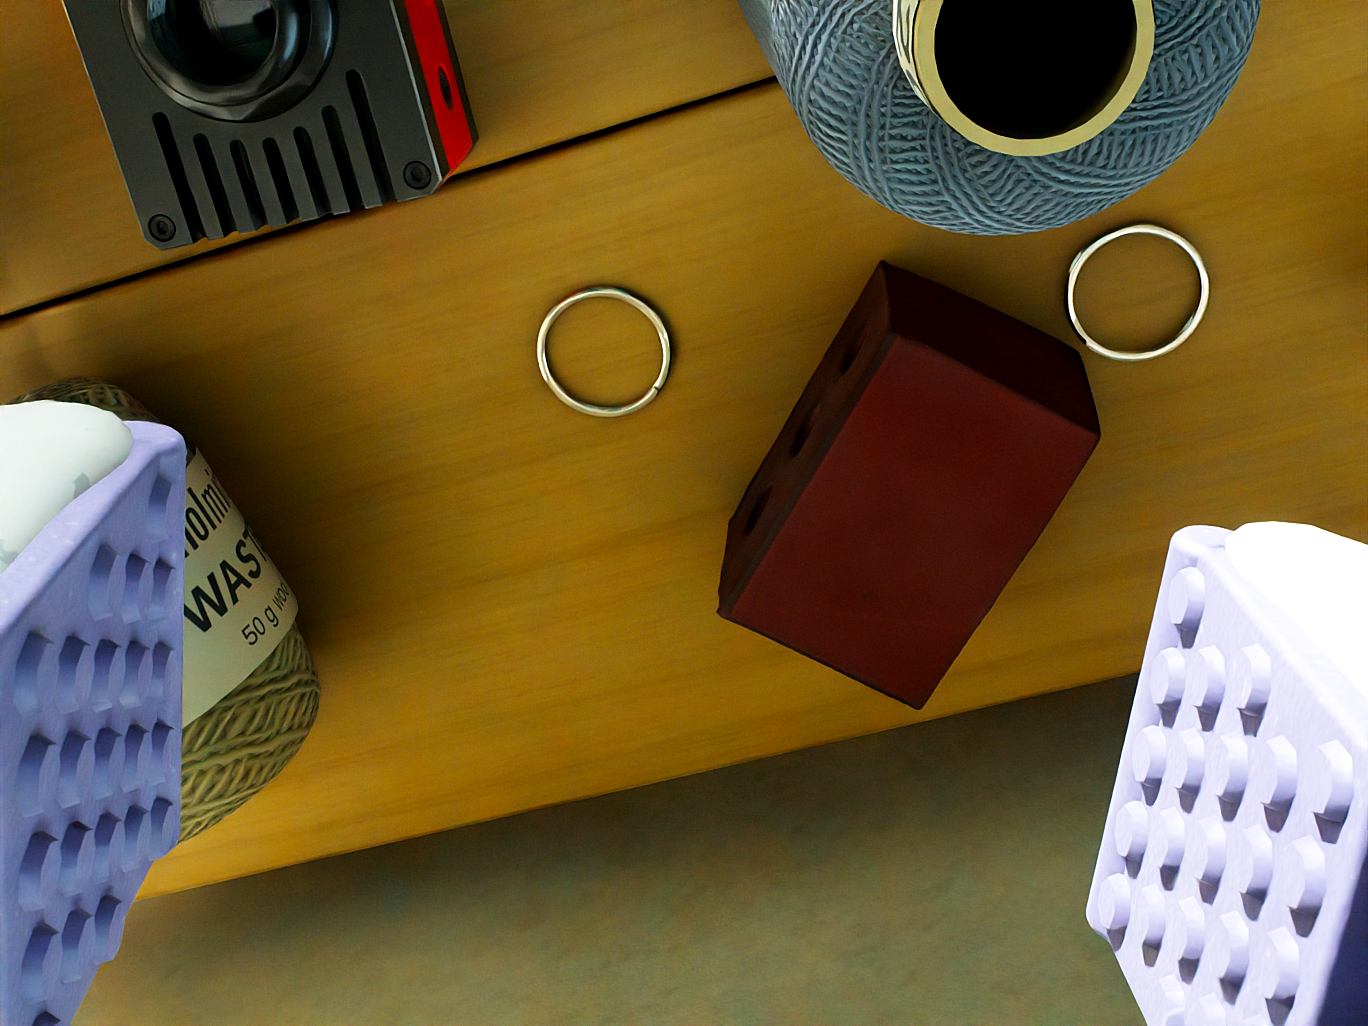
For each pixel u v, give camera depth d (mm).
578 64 388
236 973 488
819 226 397
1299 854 68
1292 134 380
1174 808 82
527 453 426
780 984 409
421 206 404
